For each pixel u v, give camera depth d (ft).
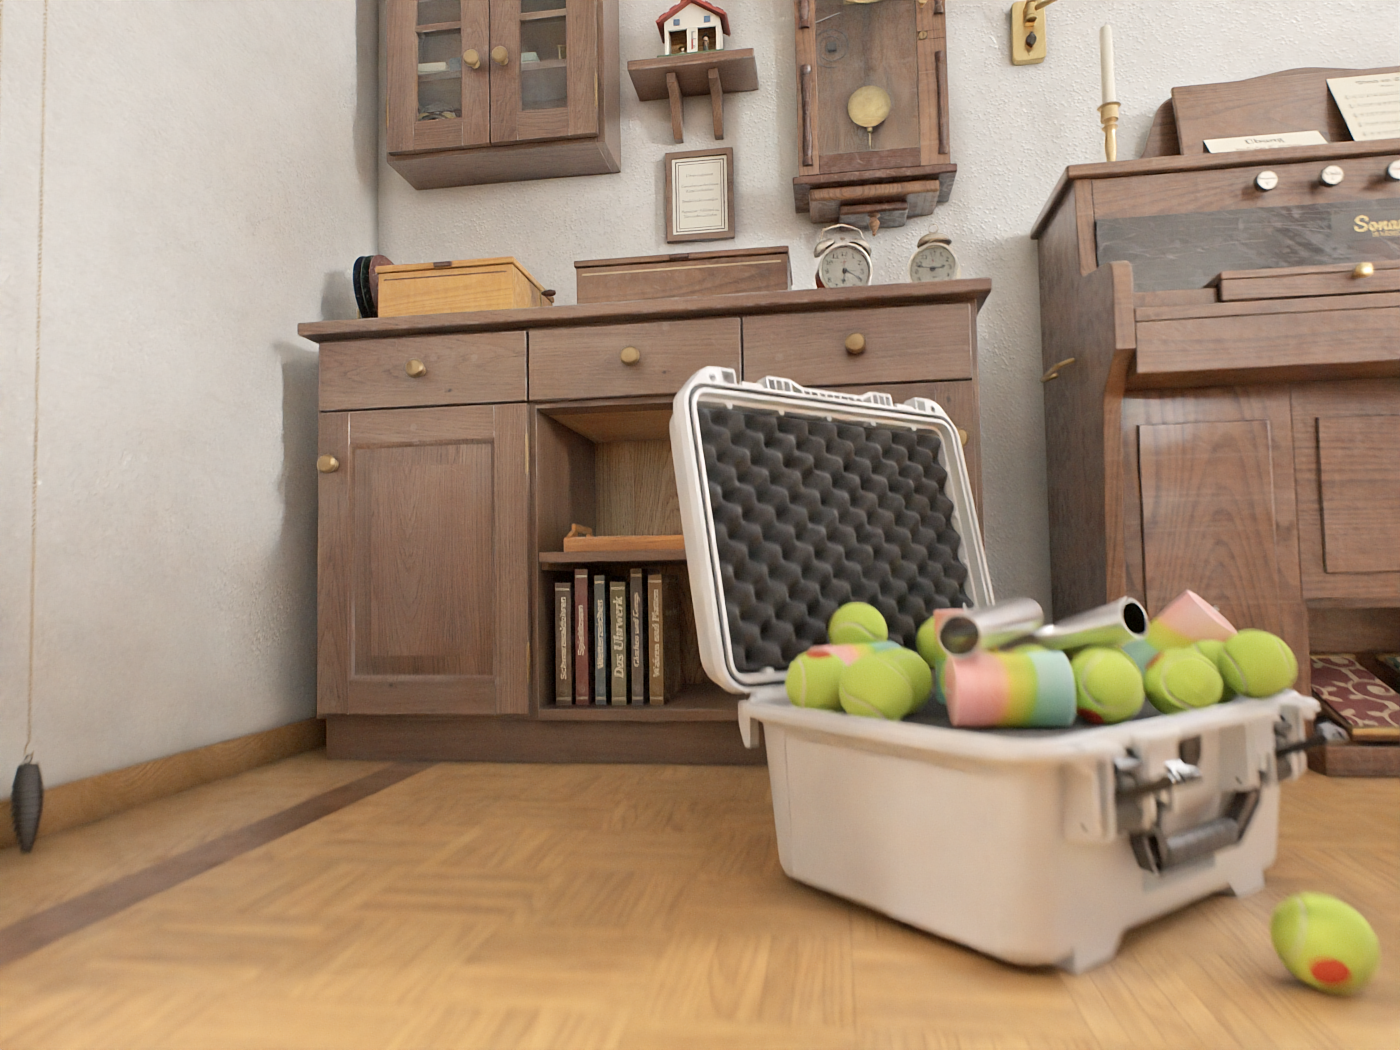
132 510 4.420
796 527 3.646
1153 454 4.840
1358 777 4.484
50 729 3.927
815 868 2.888
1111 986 2.253
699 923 2.719
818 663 2.873
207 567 4.940
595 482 6.569
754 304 4.962
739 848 3.478
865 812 2.694
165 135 4.710
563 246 6.701
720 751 5.088
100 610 4.211
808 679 2.852
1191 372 4.508
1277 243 4.970
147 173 4.578
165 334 4.672
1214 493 4.783
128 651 4.372
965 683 2.617
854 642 3.319
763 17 6.560
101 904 2.978
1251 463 4.764
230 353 5.178
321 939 2.649
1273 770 2.772
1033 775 2.260
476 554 5.207
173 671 4.665
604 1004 2.206
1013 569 6.095
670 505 6.449
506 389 5.221
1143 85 6.131
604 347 5.144
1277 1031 2.017
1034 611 3.193
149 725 4.493
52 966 2.491
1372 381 4.714
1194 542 4.786
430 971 2.414
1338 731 2.749
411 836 3.730
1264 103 5.702
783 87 6.510
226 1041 2.058
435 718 5.250
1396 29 5.907
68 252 4.086
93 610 4.172
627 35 6.711
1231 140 5.641
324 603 5.323
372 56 6.916
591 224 6.677
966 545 4.201
